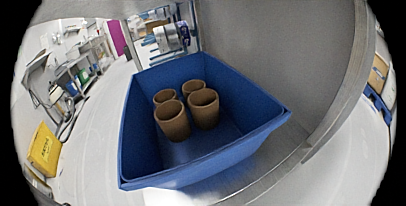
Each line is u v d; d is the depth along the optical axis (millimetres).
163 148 341
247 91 270
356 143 287
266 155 284
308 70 271
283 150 281
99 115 854
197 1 622
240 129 351
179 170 132
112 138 641
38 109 391
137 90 375
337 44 139
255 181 239
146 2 330
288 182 347
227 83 348
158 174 131
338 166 281
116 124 737
